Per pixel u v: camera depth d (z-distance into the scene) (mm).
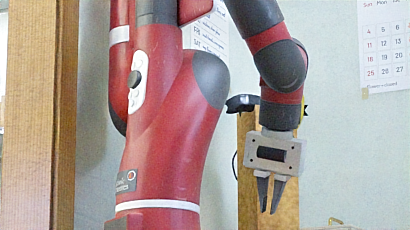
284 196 2351
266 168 2197
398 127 2822
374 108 2862
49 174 1918
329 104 2921
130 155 1746
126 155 1754
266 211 2323
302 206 2890
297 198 2364
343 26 2953
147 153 1729
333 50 2951
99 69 2116
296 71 2017
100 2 2148
